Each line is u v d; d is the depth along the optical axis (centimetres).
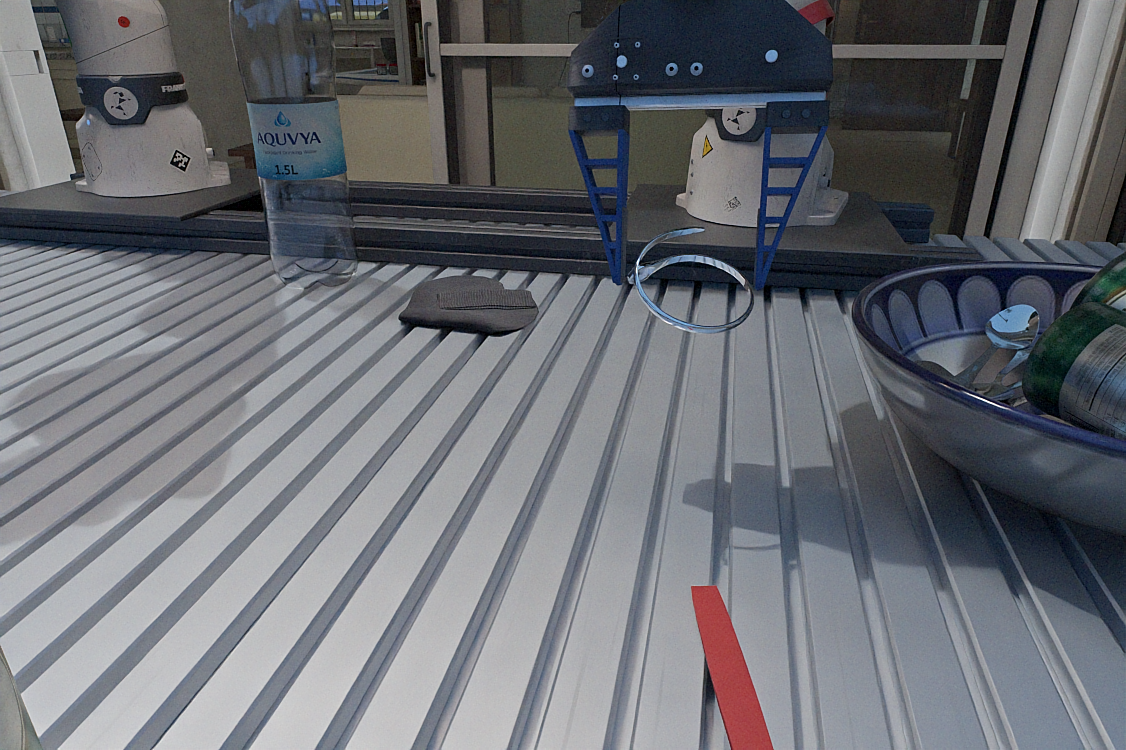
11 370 58.6
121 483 45.0
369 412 53.4
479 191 100.7
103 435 49.3
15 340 64.3
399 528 40.1
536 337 64.5
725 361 62.8
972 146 149.0
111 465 45.9
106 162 94.0
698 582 36.2
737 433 49.3
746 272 76.7
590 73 38.0
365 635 33.1
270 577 36.6
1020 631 33.2
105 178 94.6
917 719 29.1
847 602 34.9
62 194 96.3
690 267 77.7
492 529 40.0
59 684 30.7
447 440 49.3
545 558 37.9
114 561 37.7
